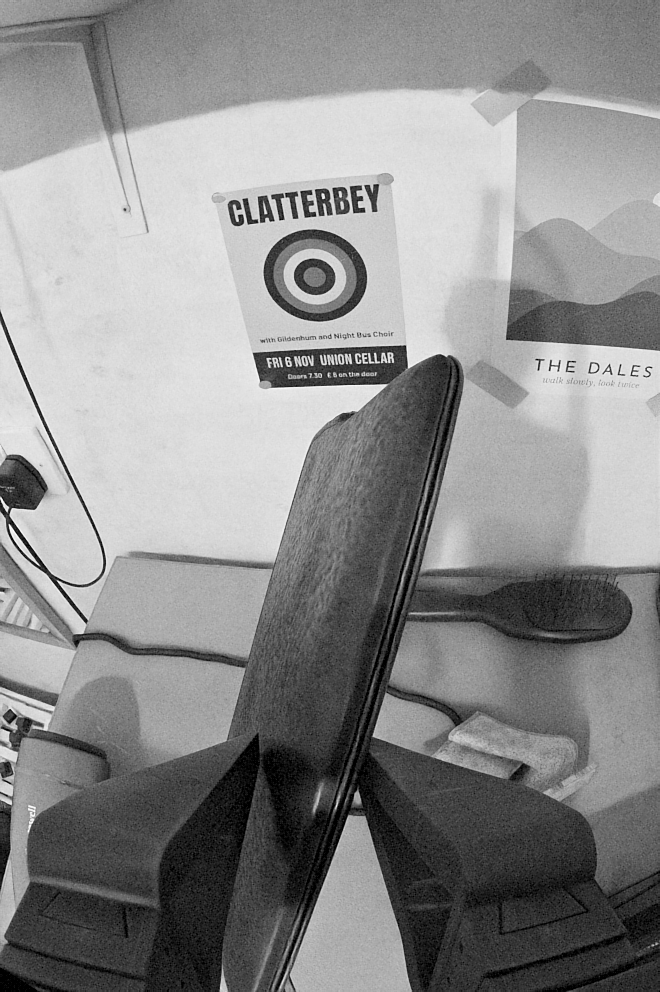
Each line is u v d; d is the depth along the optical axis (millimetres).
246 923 94
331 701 102
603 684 392
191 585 512
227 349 380
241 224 313
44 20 170
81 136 274
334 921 275
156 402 421
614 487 423
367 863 310
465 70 234
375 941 261
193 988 50
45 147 278
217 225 315
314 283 336
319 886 91
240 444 441
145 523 533
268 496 480
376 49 231
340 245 316
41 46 226
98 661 451
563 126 245
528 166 266
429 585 489
